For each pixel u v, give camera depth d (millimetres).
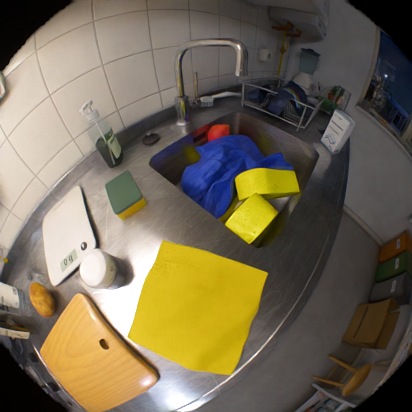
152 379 112
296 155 456
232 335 162
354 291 835
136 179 323
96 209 283
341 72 491
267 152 538
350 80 483
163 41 241
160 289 205
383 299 549
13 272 159
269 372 594
